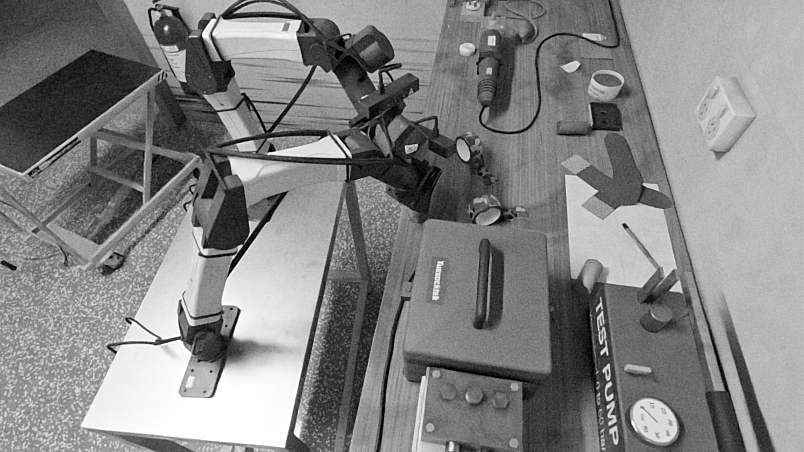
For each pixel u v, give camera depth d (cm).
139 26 220.5
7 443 156.8
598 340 73.3
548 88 124.2
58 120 168.1
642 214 95.1
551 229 93.7
